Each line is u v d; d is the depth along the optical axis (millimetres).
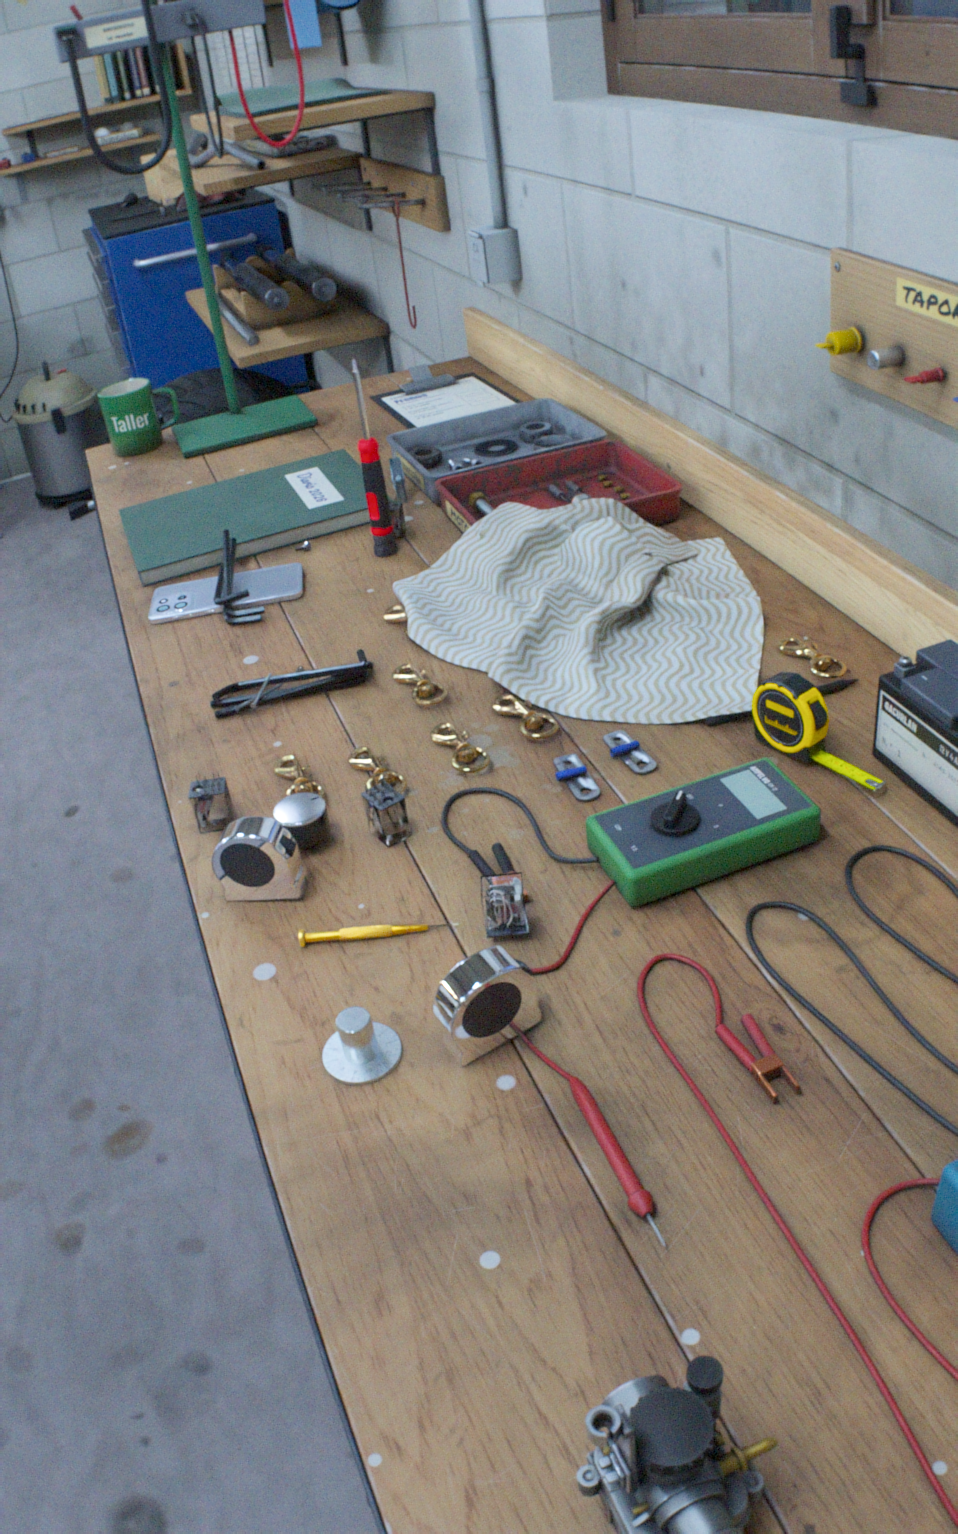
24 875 2356
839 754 916
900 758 870
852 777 874
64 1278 1582
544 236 1504
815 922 769
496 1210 623
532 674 1051
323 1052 725
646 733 968
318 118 1666
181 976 2070
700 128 1069
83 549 3702
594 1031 719
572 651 1051
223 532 1286
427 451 1505
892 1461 482
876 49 892
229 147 2213
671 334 1270
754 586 1150
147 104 3829
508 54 1412
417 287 2107
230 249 2971
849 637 1055
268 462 1589
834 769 885
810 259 983
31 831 2478
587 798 902
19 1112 1844
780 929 771
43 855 2404
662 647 1066
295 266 2494
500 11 1388
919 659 867
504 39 1407
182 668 1147
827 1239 583
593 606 1142
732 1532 410
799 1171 619
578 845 864
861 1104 649
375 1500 502
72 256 4022
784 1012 712
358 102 1685
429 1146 663
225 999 776
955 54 812
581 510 1235
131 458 1685
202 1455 1354
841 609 1088
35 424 3837
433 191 1792
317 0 1734
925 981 717
